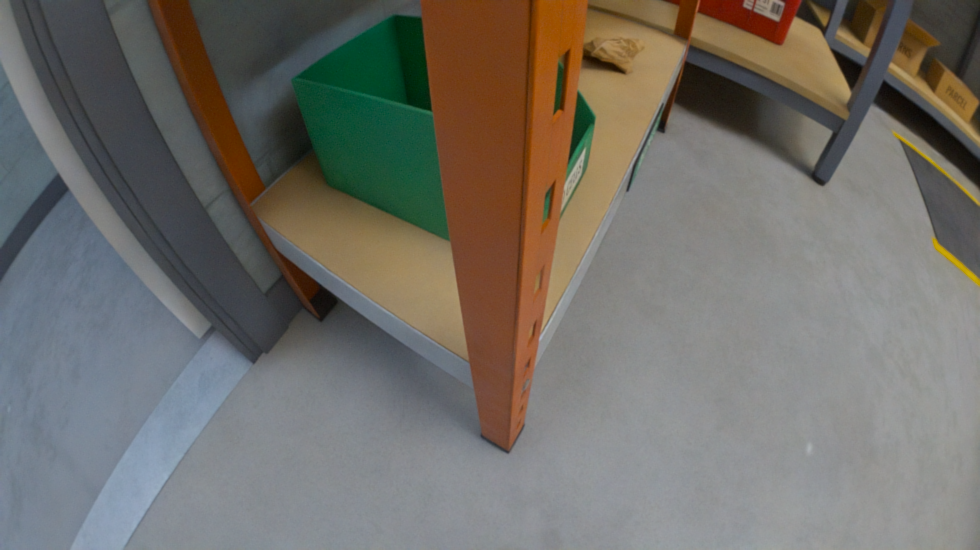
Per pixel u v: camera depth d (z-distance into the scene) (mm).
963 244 599
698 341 501
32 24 103
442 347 288
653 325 519
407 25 382
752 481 377
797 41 789
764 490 367
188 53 249
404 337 324
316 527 356
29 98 161
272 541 337
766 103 913
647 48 609
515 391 266
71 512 267
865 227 635
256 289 434
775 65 653
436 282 324
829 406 420
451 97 113
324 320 523
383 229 359
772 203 668
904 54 861
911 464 328
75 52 149
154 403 420
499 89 102
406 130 275
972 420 324
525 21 84
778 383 453
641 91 513
